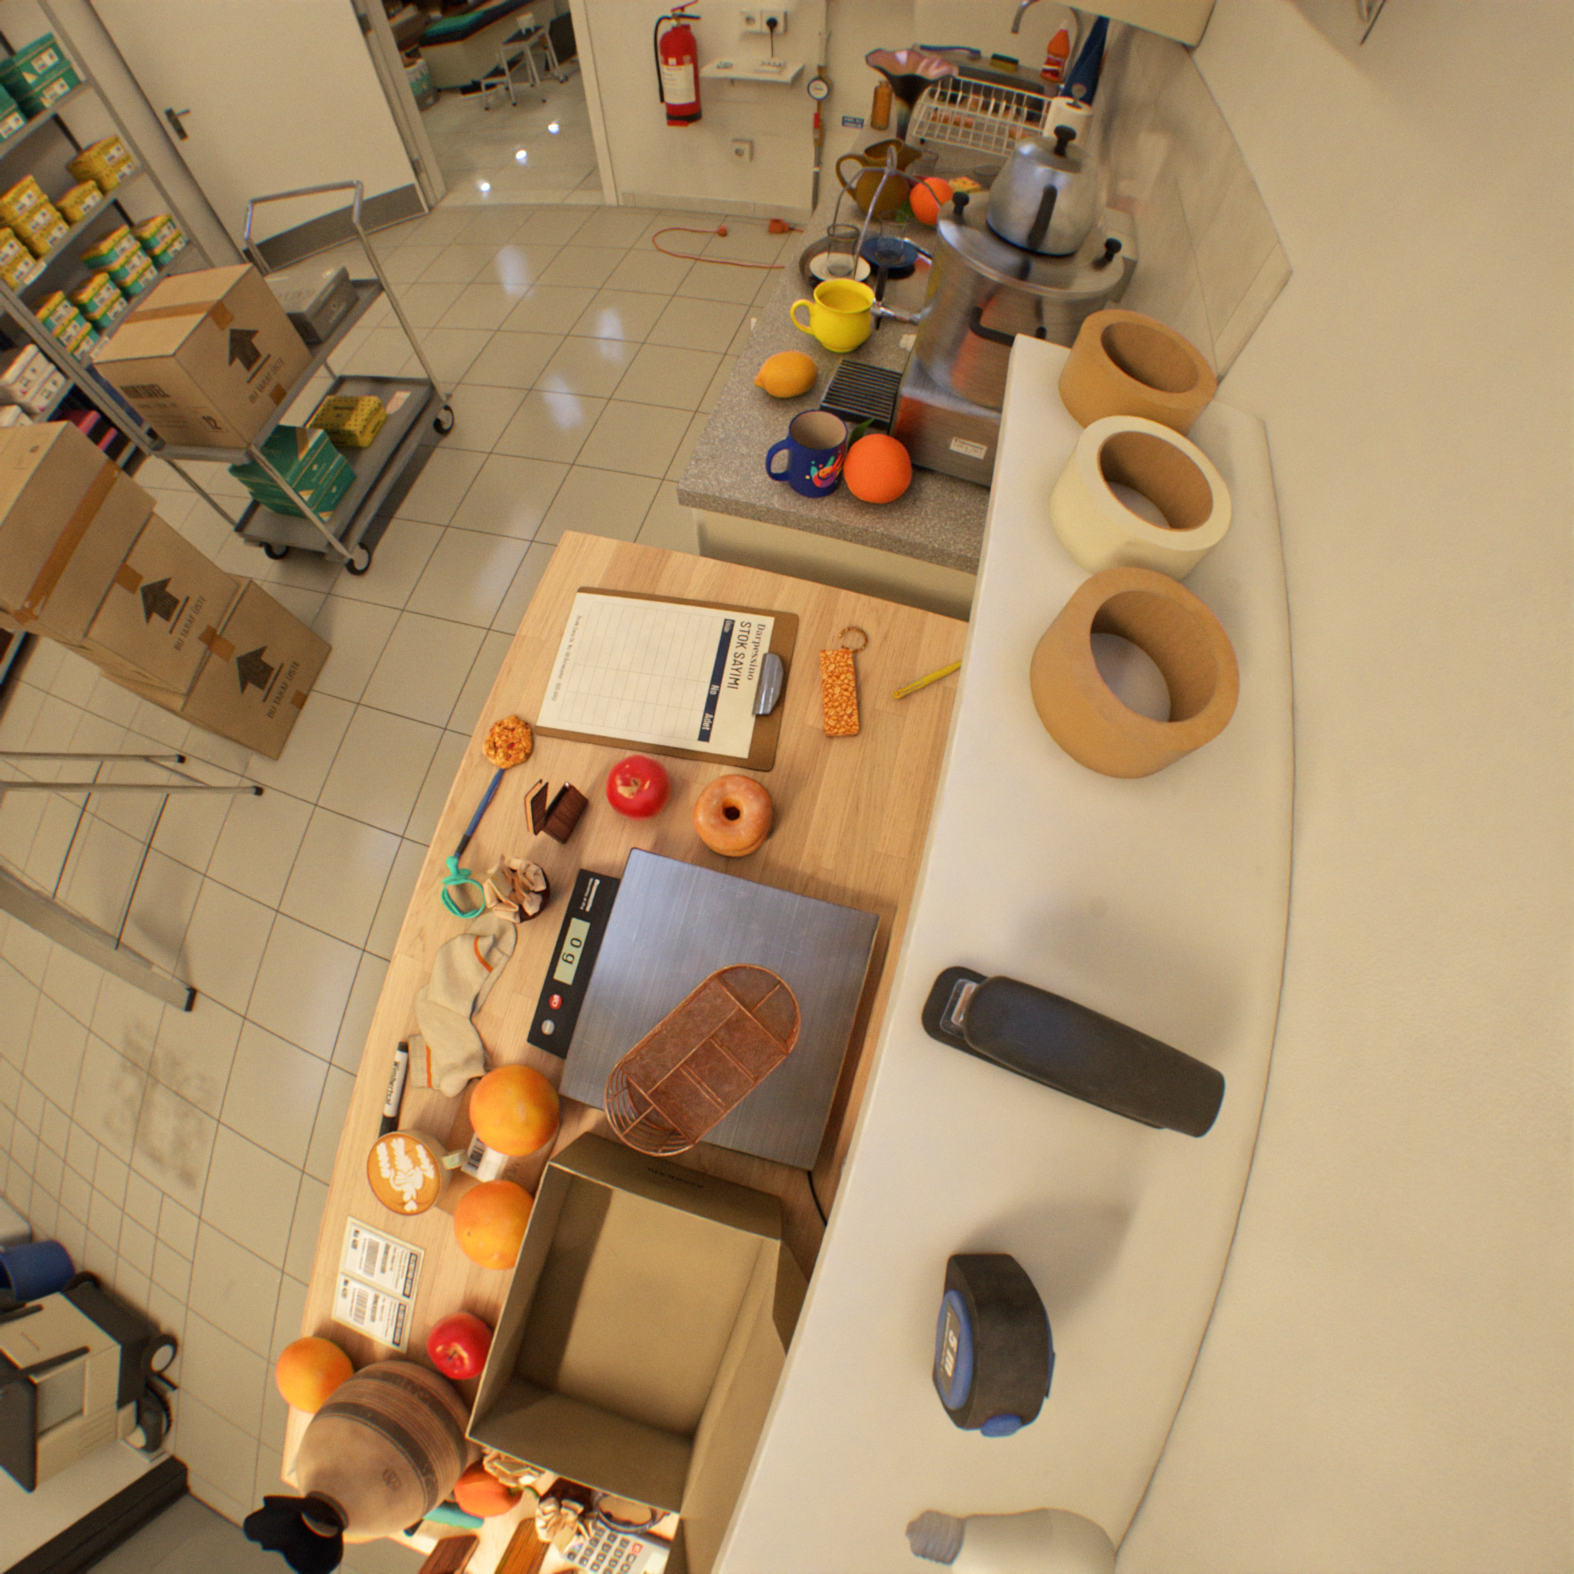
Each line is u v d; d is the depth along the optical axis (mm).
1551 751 172
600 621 896
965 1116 292
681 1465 543
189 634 1326
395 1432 464
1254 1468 179
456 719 1796
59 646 1878
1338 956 275
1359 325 310
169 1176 1374
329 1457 407
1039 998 254
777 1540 223
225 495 2065
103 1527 713
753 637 891
